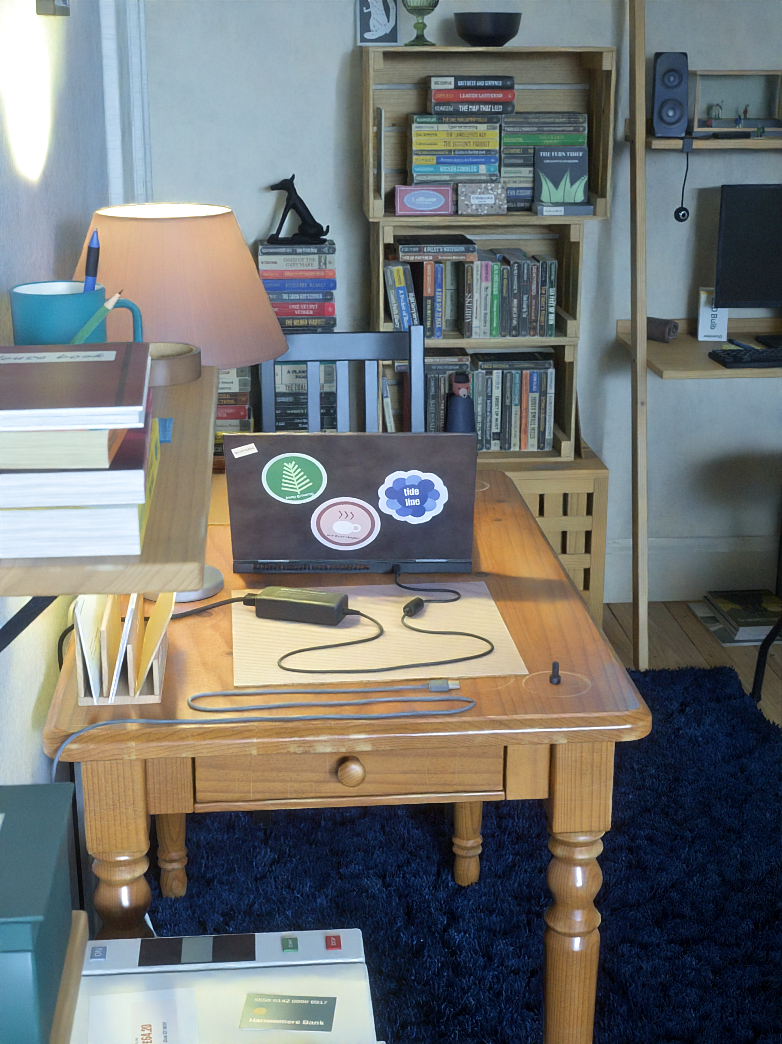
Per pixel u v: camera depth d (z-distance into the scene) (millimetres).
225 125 3709
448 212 3565
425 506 2018
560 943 1780
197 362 1453
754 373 3515
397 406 3913
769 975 2473
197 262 1818
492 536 2242
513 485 2516
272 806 1712
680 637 3906
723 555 4125
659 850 2839
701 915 2637
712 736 3278
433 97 3546
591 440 4020
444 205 3563
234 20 3641
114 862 1692
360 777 1678
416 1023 2346
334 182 3770
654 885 2714
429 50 3432
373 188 3748
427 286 3596
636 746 3255
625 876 2744
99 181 2662
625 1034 2316
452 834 2891
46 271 1945
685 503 4094
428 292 3600
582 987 1793
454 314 3737
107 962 1536
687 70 3592
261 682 1728
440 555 2073
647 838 2889
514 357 3779
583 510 3704
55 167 2061
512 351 3932
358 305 3864
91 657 1666
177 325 1804
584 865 1756
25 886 766
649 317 3841
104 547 963
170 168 3727
